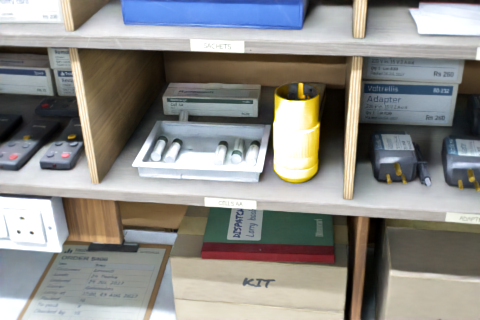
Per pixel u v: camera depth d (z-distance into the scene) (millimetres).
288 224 978
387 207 745
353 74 680
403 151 788
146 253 1213
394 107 918
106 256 1208
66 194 807
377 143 807
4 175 831
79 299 1105
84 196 804
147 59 981
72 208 868
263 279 941
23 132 910
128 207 1245
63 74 1033
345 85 997
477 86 1015
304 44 660
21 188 813
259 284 947
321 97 946
